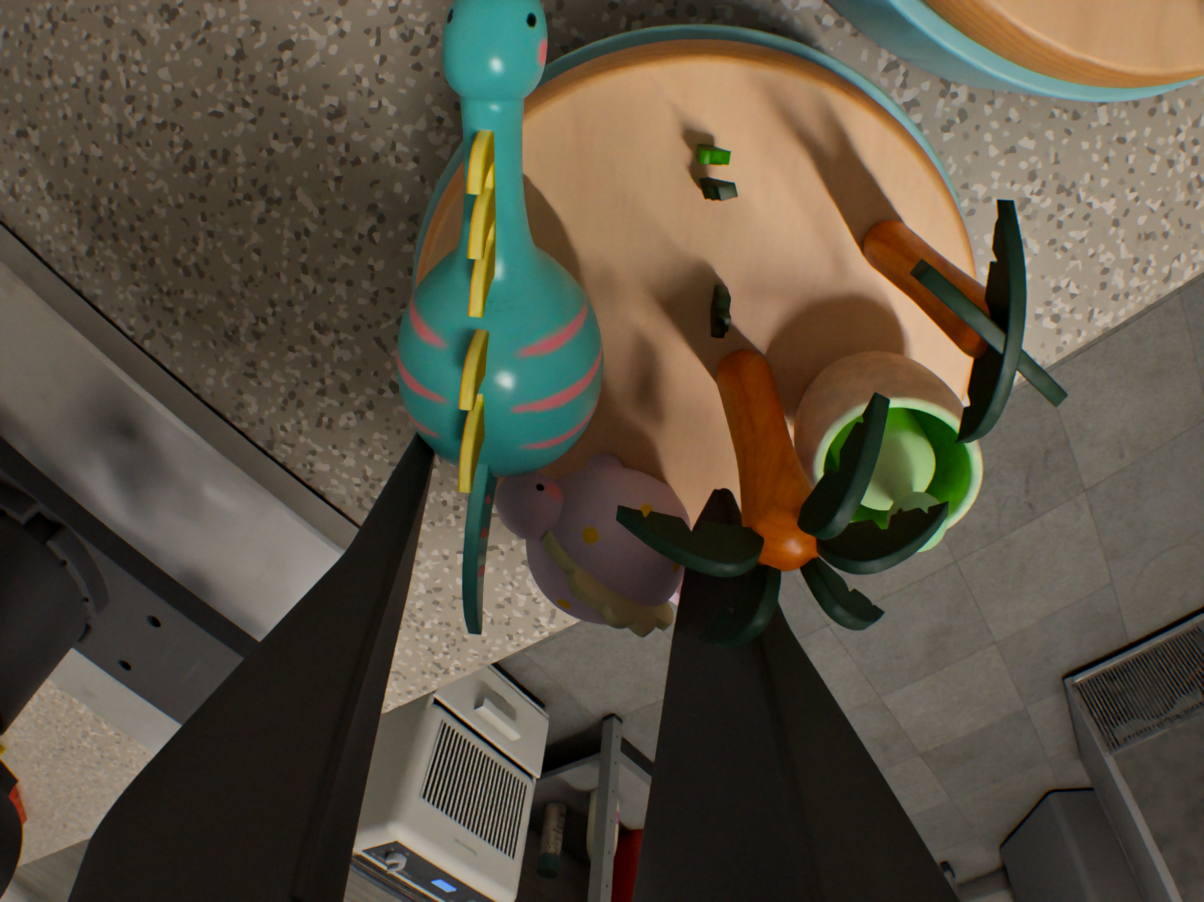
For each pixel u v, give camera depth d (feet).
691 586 0.381
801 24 0.452
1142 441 3.732
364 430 0.665
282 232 0.566
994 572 4.342
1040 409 3.700
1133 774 3.889
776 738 0.266
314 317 0.606
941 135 0.482
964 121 0.474
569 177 0.356
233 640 0.745
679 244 0.371
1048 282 0.532
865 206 0.350
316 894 0.210
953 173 0.496
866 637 4.717
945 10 0.312
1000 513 4.095
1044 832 5.547
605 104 0.335
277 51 0.485
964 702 5.039
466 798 4.020
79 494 0.680
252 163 0.534
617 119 0.338
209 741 0.200
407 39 0.478
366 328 0.609
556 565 0.389
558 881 5.664
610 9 0.459
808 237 0.362
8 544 0.605
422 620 0.794
